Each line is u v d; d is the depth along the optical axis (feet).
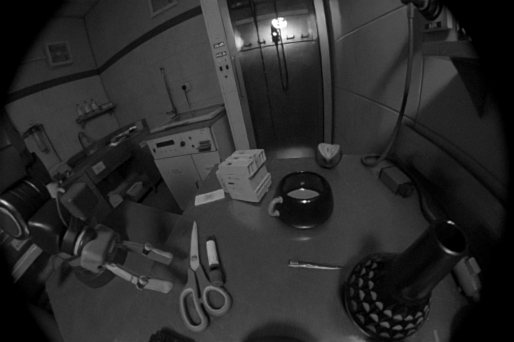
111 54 4.603
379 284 0.366
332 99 3.501
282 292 0.635
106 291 0.982
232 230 0.995
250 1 2.858
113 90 5.618
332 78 3.166
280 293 0.633
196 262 0.811
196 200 1.300
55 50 2.765
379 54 1.223
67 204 0.290
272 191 1.235
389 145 0.998
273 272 0.726
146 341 0.475
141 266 1.204
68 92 3.927
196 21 3.830
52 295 0.845
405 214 0.775
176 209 5.863
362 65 1.677
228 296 0.631
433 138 0.786
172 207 6.007
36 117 2.863
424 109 0.826
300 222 0.838
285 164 1.517
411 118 1.008
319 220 0.827
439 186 0.727
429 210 0.674
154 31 4.059
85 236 0.418
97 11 3.328
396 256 0.387
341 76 2.578
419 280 0.248
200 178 4.431
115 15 3.563
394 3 0.677
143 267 1.195
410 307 0.268
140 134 6.121
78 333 0.614
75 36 3.422
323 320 0.494
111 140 5.966
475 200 0.429
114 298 0.933
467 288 0.283
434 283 0.221
